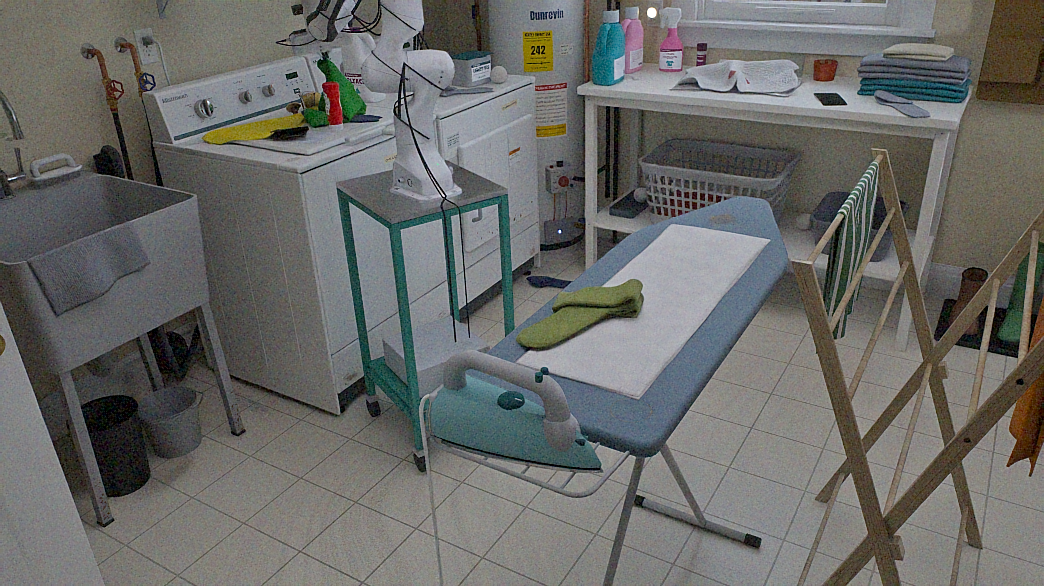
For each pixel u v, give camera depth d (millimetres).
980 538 2137
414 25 2145
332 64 2741
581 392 1328
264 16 3170
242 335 2897
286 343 2772
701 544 2204
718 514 2306
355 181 2440
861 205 1740
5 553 1615
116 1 2651
